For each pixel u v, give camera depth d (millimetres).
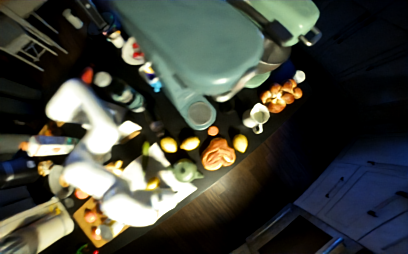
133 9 142
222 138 543
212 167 515
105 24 1389
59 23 1821
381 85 977
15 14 1083
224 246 1369
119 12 160
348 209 783
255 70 130
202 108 549
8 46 1301
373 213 668
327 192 1035
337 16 928
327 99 1413
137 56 613
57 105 312
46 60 1767
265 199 1384
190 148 521
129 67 618
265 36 351
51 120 613
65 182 567
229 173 1435
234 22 131
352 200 807
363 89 1083
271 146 1425
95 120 305
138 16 141
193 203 1435
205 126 545
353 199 807
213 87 139
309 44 261
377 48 883
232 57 128
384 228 628
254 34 129
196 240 1397
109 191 284
